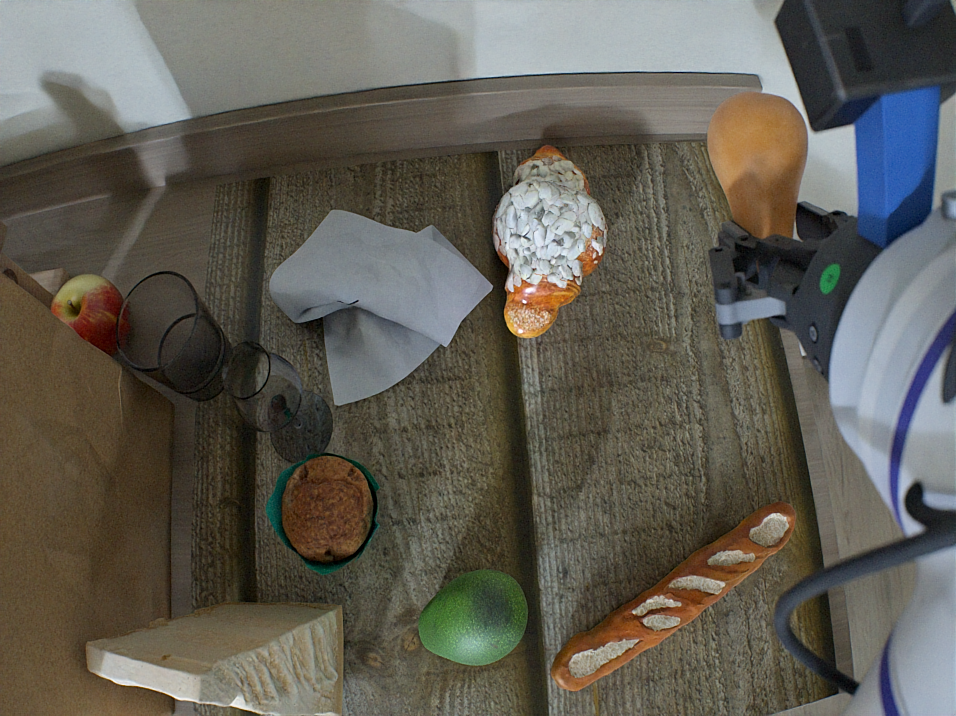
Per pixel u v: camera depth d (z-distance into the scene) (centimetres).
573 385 53.1
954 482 12.5
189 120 55.4
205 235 59.0
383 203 59.4
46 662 29.7
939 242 16.0
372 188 60.0
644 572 47.8
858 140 19.5
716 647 45.6
